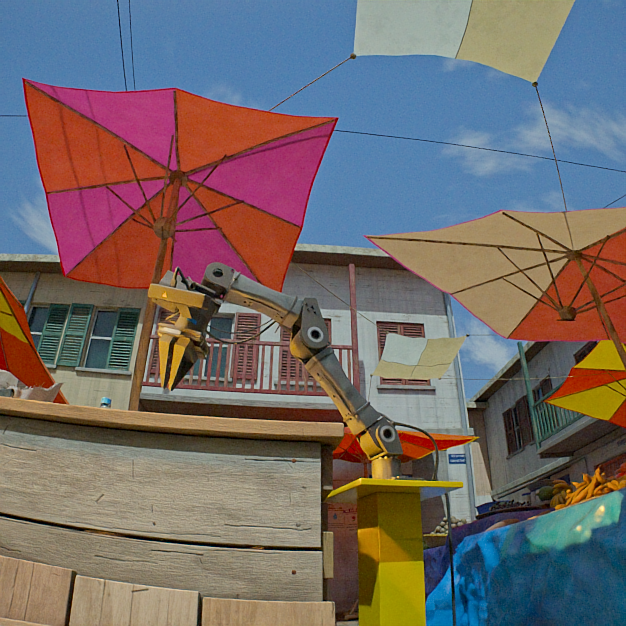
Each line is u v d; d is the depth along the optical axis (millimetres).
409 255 3143
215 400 6667
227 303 8429
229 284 1035
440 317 8708
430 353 4438
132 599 458
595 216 2027
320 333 1050
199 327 962
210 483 561
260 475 573
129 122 2135
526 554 1580
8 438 553
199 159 2488
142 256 2924
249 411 6877
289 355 7177
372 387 7870
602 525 1197
